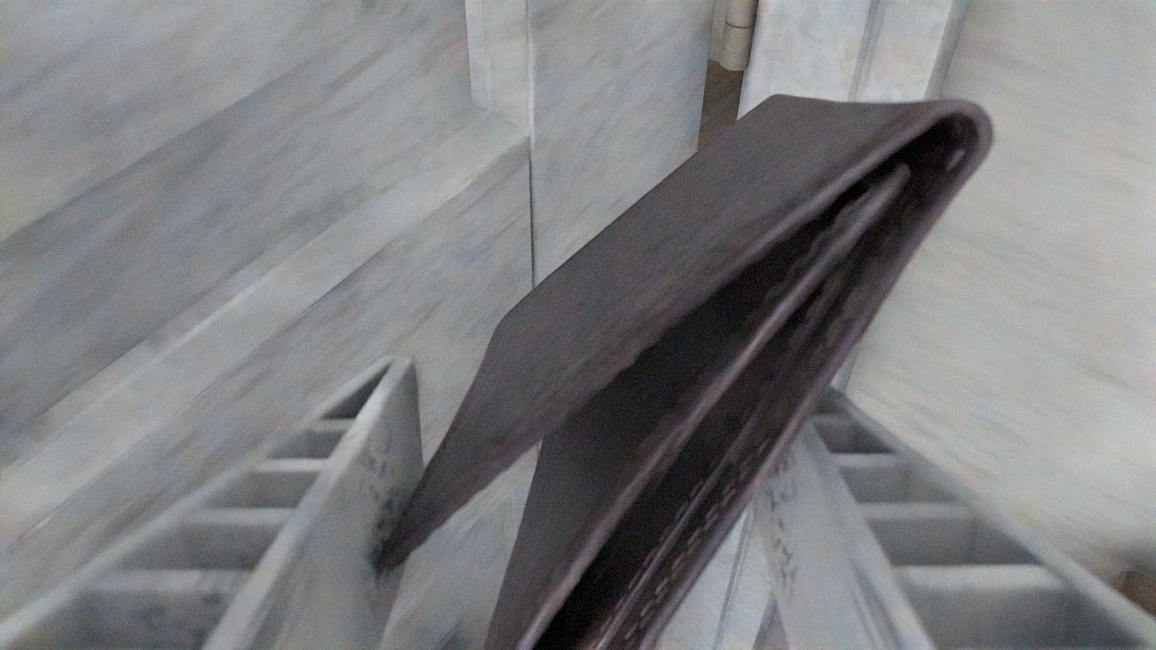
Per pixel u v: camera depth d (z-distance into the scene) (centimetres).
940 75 31.7
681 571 9.4
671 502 10.8
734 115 209.7
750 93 36.5
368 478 9.4
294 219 23.0
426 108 25.4
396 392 10.7
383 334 26.2
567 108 29.3
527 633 9.3
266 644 6.6
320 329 23.8
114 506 20.4
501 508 41.3
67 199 16.7
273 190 21.9
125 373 20.1
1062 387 36.6
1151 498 36.9
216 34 17.8
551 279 18.5
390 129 24.6
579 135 30.6
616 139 33.0
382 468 10.0
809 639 8.6
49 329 18.4
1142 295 32.5
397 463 10.7
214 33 17.7
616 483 9.2
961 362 39.0
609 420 11.7
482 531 40.5
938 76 31.5
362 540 9.2
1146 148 29.7
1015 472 40.5
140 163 17.9
